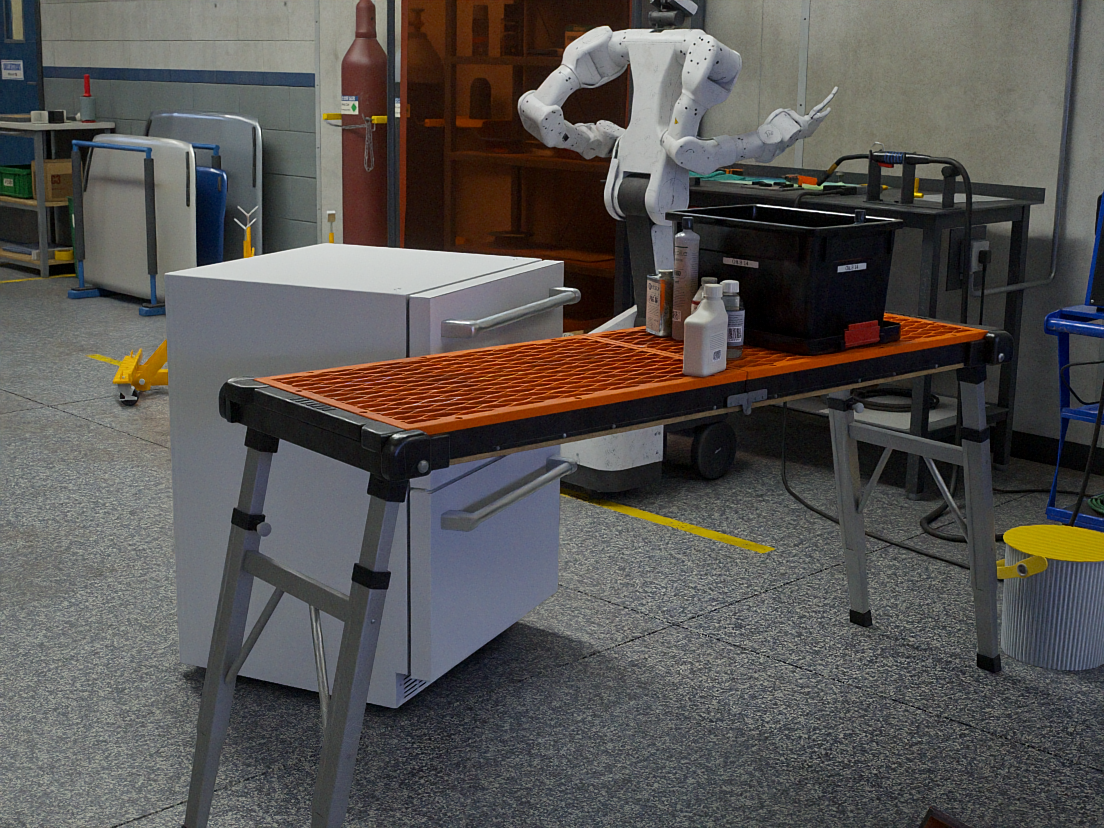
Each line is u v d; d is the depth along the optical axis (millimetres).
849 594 3586
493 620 3232
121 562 3948
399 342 2883
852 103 5403
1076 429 4981
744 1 5666
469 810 2685
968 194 4409
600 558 4049
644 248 4747
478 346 3034
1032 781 2820
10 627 3489
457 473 3010
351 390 2431
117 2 8745
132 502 4473
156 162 7648
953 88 5116
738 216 3100
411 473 2150
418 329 2860
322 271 3138
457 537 3039
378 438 2145
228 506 3124
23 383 6032
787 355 2773
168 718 3031
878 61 5304
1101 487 4799
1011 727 3051
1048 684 3265
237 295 3014
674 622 3599
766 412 5746
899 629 3574
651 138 4647
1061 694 3213
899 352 2874
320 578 3064
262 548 3109
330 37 7416
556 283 3340
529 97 4796
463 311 2960
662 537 4234
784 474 4787
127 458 4953
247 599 2484
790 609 3695
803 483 4794
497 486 3180
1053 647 3338
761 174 5559
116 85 8879
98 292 8167
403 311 2866
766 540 4221
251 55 7895
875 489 4739
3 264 9335
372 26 6938
